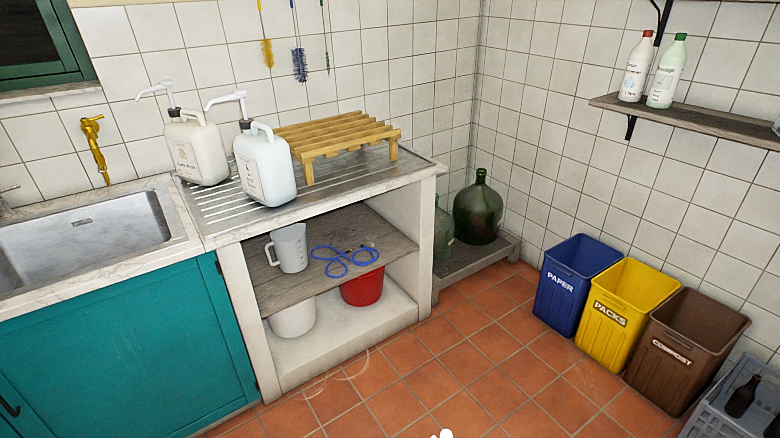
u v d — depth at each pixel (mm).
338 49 1816
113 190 1506
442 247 2391
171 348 1323
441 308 2184
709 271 1640
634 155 1743
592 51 1753
